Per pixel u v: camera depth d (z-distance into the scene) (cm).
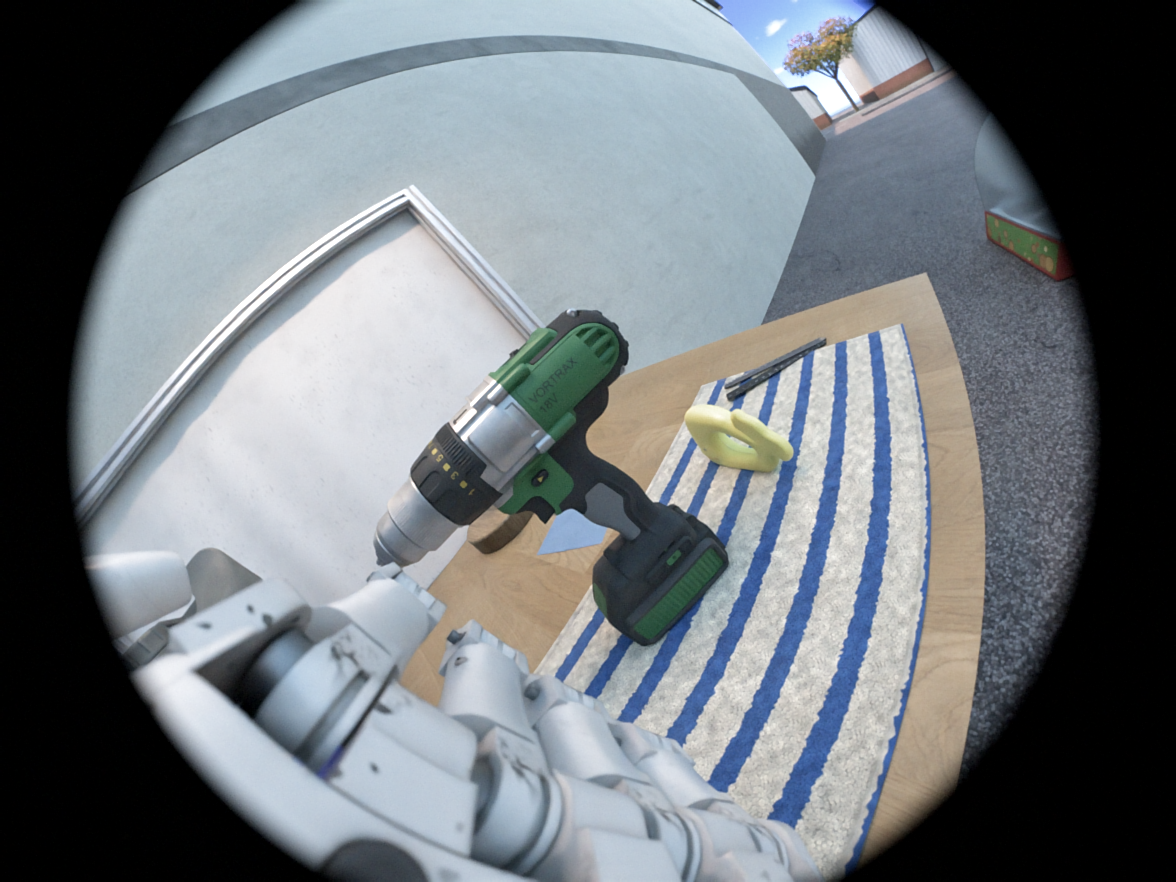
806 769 11.0
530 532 58.6
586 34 186.4
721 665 21.0
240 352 51.4
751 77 481.5
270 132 73.5
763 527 28.3
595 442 68.2
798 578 22.1
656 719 20.4
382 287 71.7
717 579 27.7
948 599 12.0
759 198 270.6
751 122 340.7
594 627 32.7
